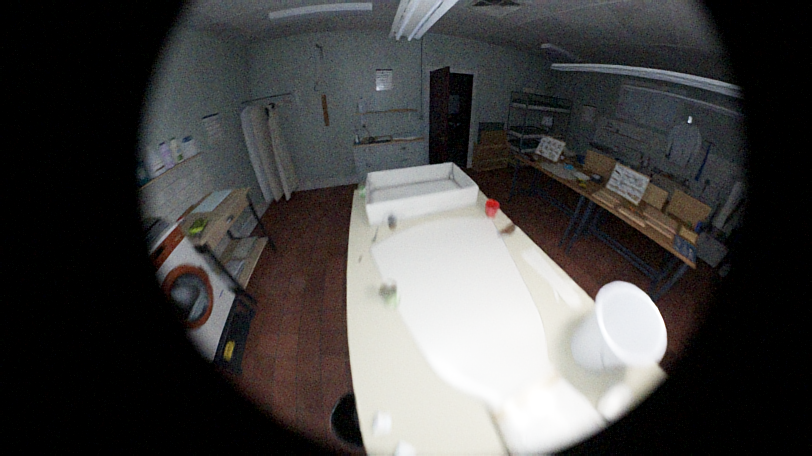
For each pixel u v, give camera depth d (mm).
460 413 269
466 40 2985
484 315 616
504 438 170
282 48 1926
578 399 213
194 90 835
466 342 511
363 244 966
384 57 2637
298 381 540
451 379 379
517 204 2824
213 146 1208
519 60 3537
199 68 840
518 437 157
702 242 1039
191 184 847
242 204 1173
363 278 759
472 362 435
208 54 919
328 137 2791
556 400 234
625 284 1237
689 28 535
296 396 436
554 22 1671
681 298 766
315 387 549
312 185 2956
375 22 2075
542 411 213
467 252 954
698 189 1416
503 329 550
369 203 1277
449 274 818
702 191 1242
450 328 566
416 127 3333
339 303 1239
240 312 781
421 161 3112
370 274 786
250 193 1898
